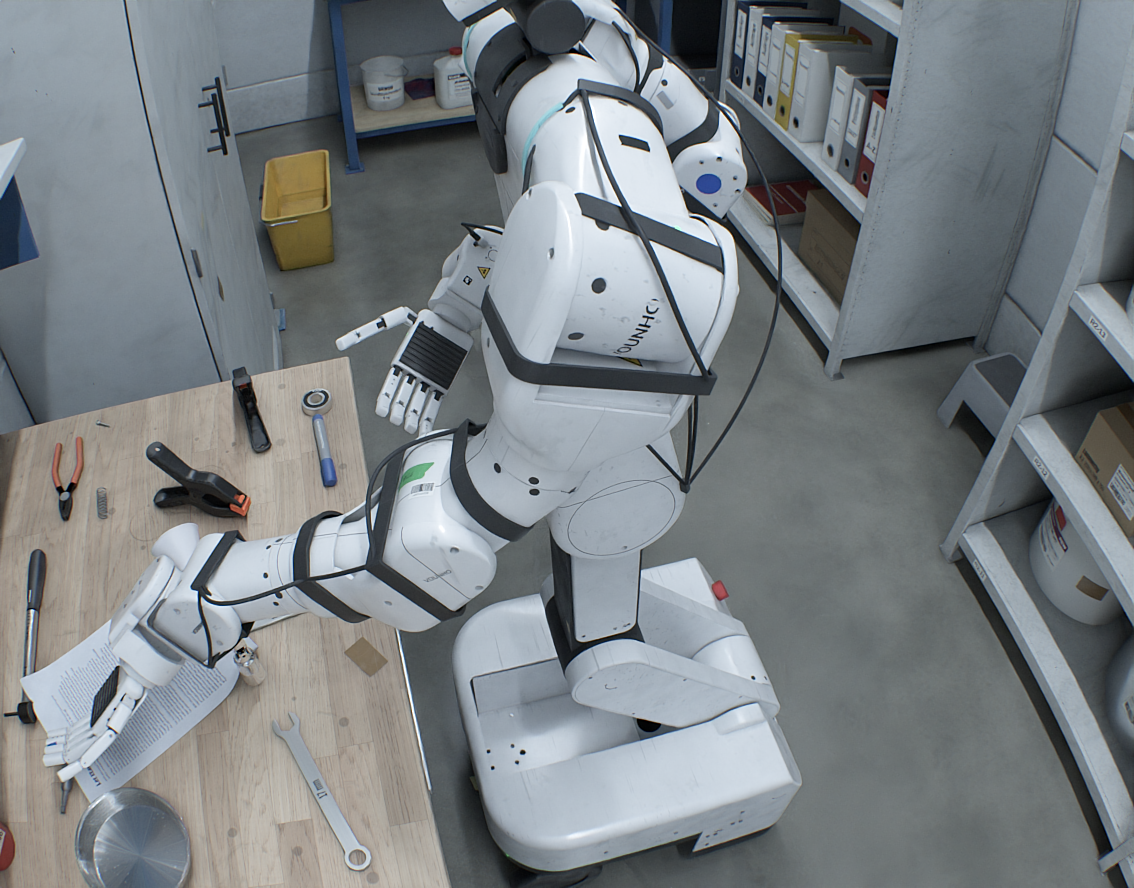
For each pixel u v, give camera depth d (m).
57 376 1.496
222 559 0.809
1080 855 1.530
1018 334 2.550
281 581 0.769
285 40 3.638
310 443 1.227
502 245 0.575
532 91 0.612
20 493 1.163
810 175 3.277
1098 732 1.637
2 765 0.856
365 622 1.024
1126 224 1.415
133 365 1.537
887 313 2.524
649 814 1.363
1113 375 1.801
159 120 1.218
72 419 1.271
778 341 2.770
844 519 2.265
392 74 3.492
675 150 0.937
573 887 1.599
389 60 3.599
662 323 0.544
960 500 2.300
